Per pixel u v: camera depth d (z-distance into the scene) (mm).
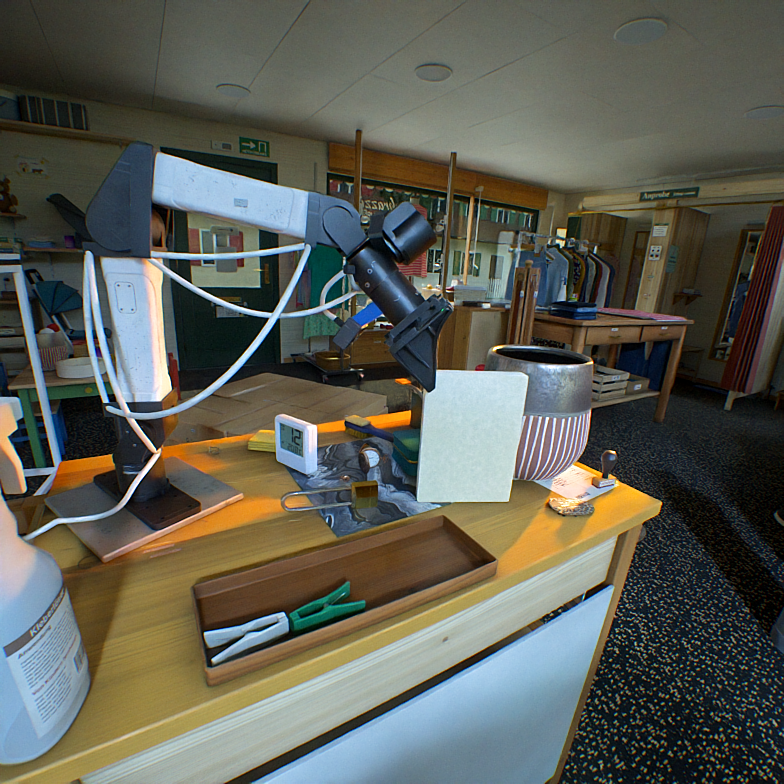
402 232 541
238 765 412
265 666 369
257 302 4589
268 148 4172
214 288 4319
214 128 3879
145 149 437
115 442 2616
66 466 695
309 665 379
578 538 585
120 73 2860
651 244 4490
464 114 3431
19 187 3286
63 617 298
